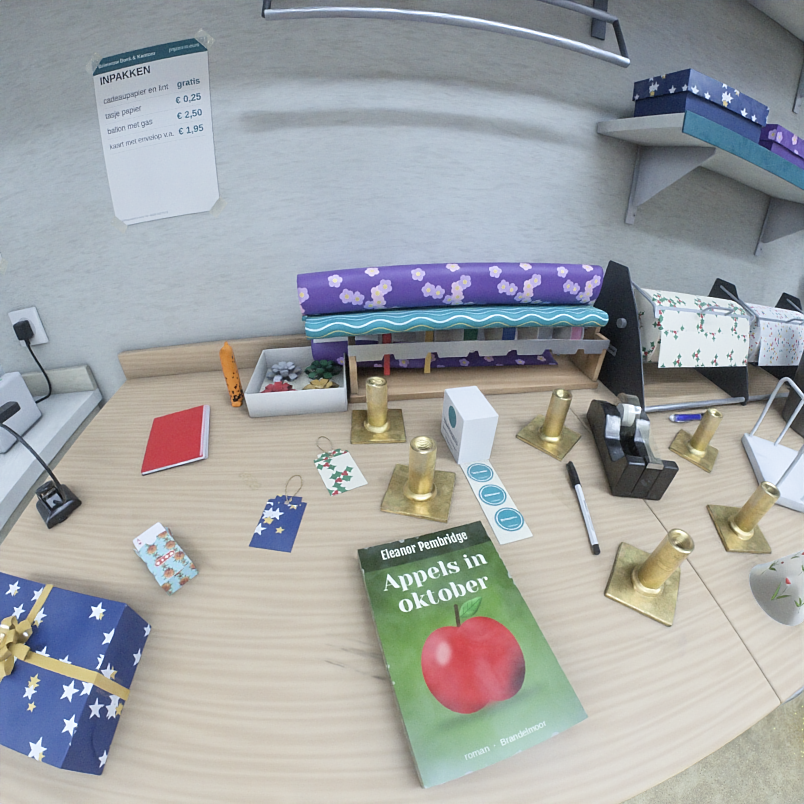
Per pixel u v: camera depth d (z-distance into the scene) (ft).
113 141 1.379
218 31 1.194
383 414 1.705
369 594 0.981
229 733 0.675
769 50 1.340
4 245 1.487
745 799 1.665
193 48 1.214
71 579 0.952
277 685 0.802
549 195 1.964
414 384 2.050
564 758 0.641
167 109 1.366
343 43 1.349
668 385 2.249
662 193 1.995
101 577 0.986
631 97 1.610
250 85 1.398
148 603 0.945
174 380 2.139
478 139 1.736
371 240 2.005
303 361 2.260
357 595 1.058
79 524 1.154
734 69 1.451
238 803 0.537
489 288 1.732
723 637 0.837
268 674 0.825
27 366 1.969
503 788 0.596
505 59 1.473
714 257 2.321
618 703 0.739
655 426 1.834
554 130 1.729
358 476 1.501
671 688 0.744
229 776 0.586
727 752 2.057
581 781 0.586
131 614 0.803
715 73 1.481
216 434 1.699
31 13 0.852
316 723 0.728
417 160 1.773
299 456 1.594
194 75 1.298
